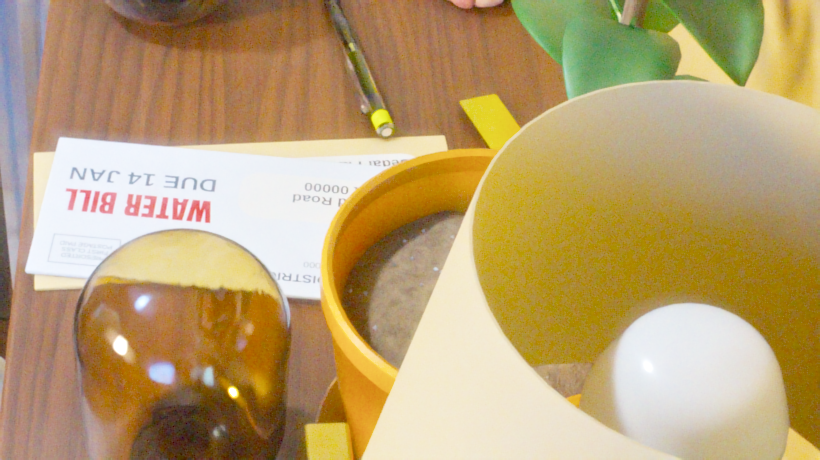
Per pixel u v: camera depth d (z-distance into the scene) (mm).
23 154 1414
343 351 738
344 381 770
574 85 604
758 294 556
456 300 437
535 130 472
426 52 1090
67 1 1095
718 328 465
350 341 728
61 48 1062
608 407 466
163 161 992
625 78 610
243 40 1083
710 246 546
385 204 805
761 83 774
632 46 626
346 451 678
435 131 1040
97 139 1009
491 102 1054
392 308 775
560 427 404
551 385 754
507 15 1124
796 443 718
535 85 1078
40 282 923
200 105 1037
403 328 766
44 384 879
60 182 973
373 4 1119
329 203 981
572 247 546
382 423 501
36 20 1340
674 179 522
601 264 558
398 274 792
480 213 483
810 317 548
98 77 1047
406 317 772
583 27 625
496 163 460
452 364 437
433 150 1023
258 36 1087
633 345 465
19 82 1358
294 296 931
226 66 1064
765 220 527
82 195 967
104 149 995
